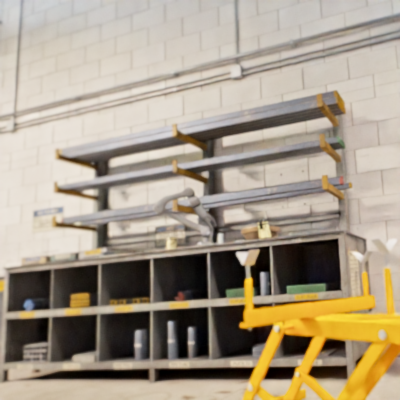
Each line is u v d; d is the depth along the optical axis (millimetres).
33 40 4178
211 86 3437
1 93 4220
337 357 2145
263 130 3230
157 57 3653
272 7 3356
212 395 2060
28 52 4176
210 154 3282
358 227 2894
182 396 2086
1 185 4038
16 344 2919
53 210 3779
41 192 3861
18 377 2965
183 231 3291
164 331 2595
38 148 3954
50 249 3733
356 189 2935
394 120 2918
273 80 3263
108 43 3855
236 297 2397
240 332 2691
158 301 2572
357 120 3003
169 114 3530
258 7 3398
